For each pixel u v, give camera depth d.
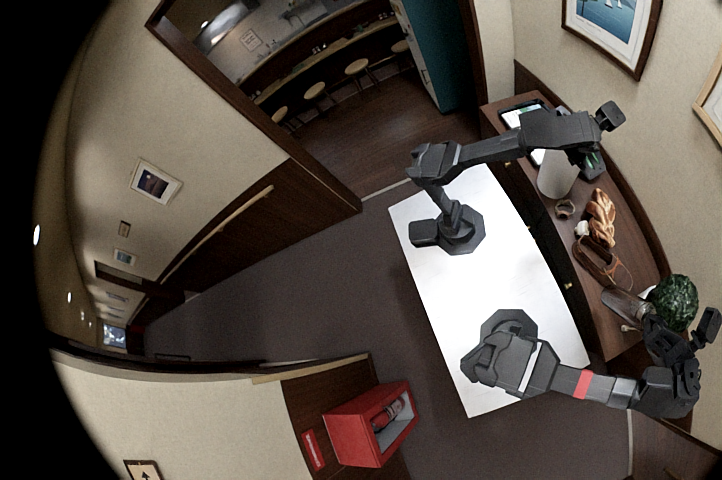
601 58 0.437
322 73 2.706
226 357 2.032
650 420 0.653
